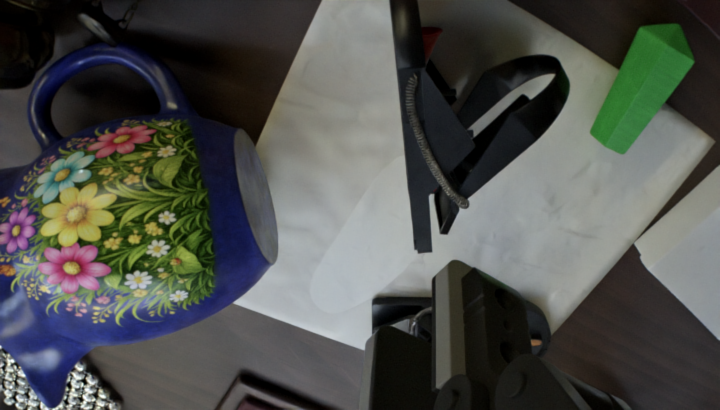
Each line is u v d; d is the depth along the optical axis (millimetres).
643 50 217
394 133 270
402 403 152
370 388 151
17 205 209
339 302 339
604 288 327
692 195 279
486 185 286
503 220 299
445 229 245
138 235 203
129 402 405
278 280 329
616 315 340
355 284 330
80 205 200
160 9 231
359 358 368
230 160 215
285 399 386
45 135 240
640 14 224
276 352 367
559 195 287
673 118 255
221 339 361
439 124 205
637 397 389
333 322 349
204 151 212
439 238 308
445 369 122
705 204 267
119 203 201
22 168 230
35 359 245
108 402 396
